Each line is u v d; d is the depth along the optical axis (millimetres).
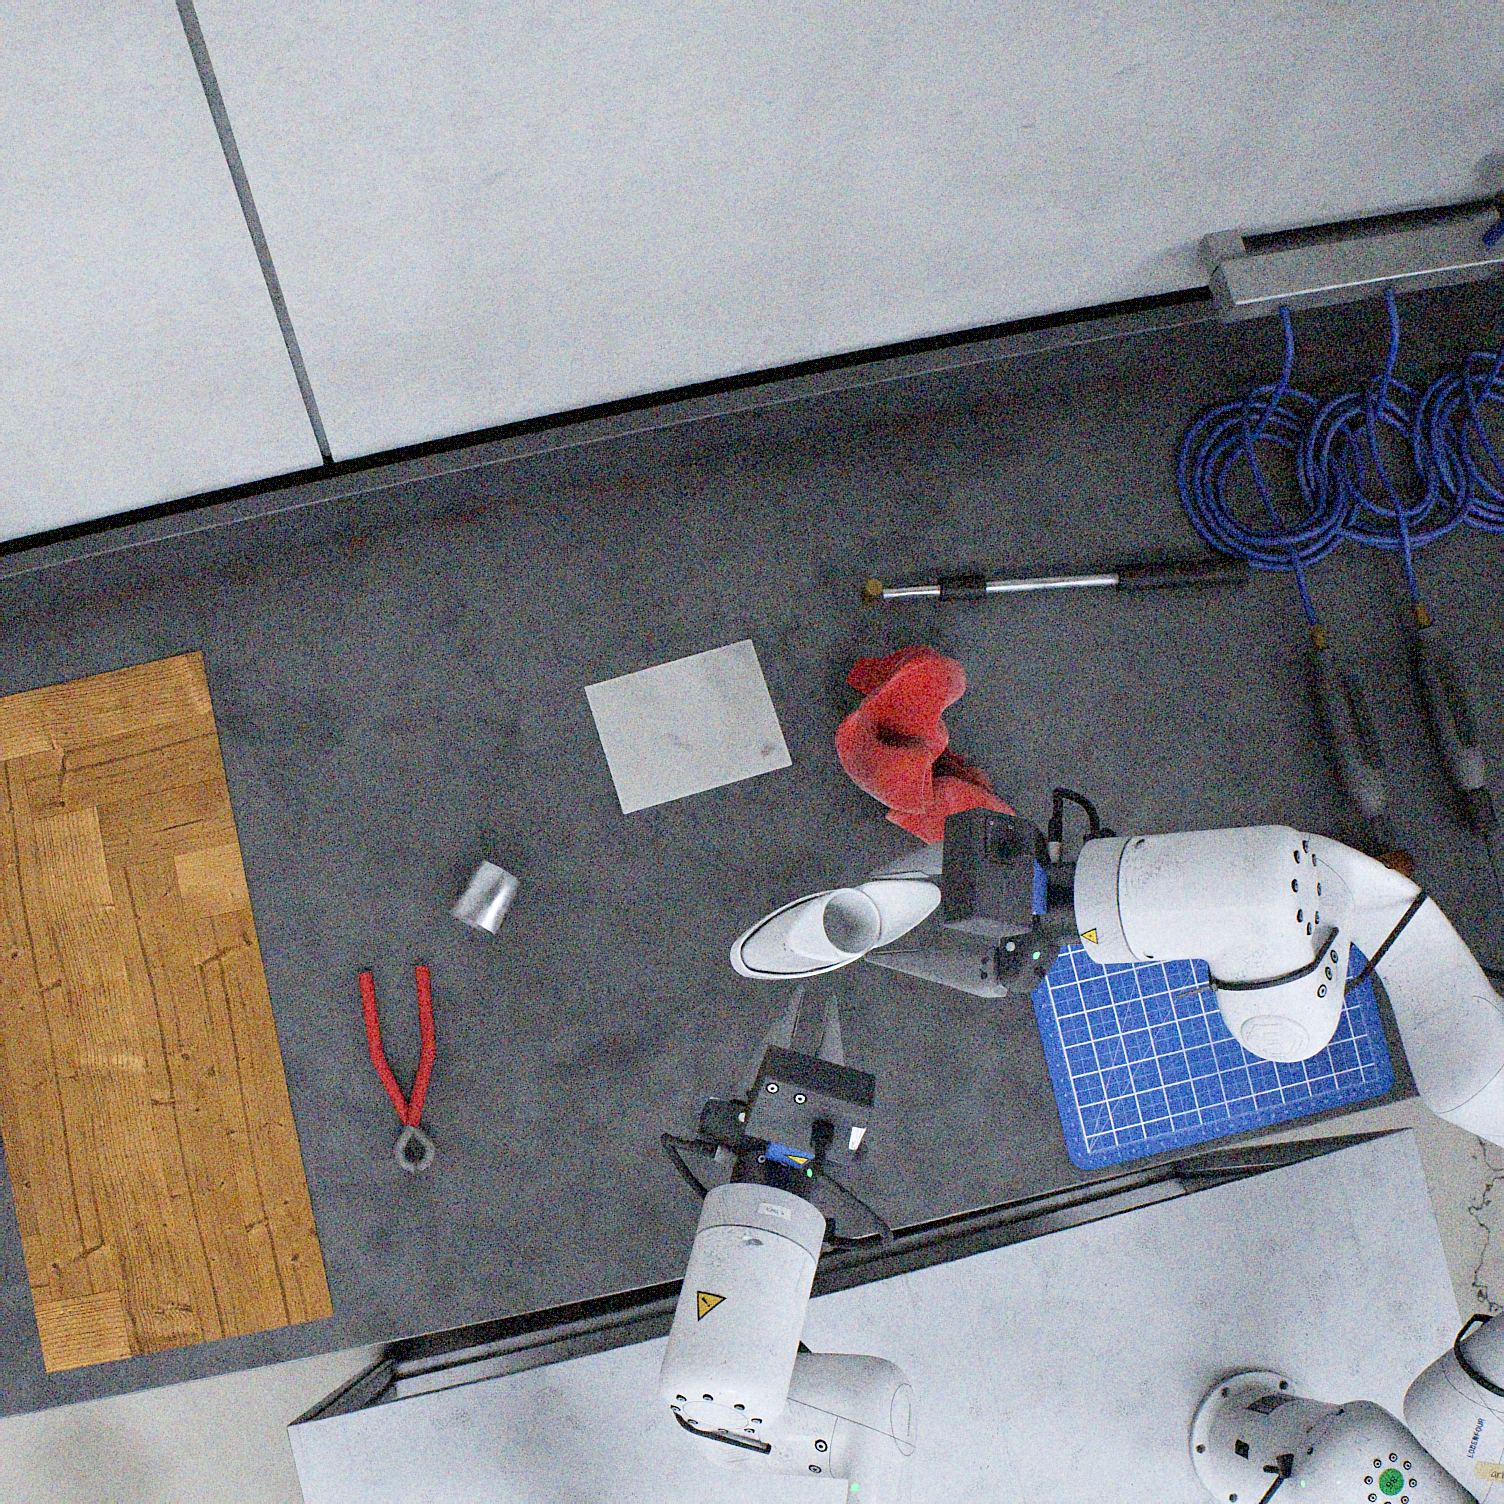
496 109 1170
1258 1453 1547
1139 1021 1623
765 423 1668
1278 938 1079
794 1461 1152
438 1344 2504
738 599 1705
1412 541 1651
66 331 1333
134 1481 2501
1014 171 1373
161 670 1727
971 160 1345
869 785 1627
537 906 1675
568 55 1125
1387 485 1651
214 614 1734
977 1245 2333
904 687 1627
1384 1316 1692
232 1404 2508
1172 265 1586
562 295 1442
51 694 1730
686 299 1489
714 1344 1112
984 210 1428
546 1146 1642
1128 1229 1722
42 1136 1669
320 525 1691
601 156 1251
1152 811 1652
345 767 1704
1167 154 1382
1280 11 1196
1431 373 1698
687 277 1452
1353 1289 1698
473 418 1635
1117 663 1674
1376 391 1698
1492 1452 1306
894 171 1343
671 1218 1626
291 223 1257
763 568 1708
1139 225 1498
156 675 1726
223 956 1683
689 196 1327
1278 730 1656
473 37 1088
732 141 1262
